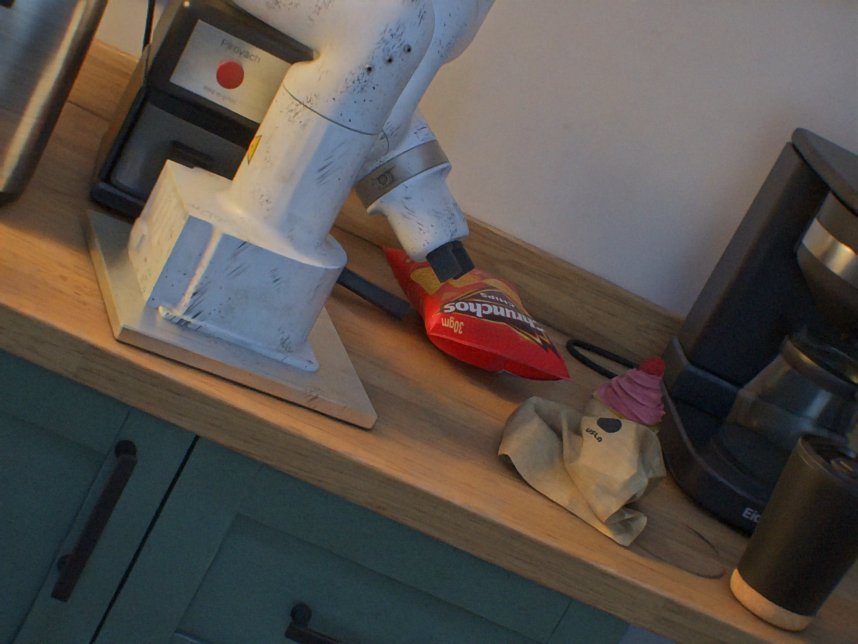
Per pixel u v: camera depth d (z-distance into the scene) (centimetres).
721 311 200.4
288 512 169.3
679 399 203.0
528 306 216.2
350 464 165.4
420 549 171.1
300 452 164.7
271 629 173.5
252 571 171.6
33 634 171.3
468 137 213.6
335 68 165.4
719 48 212.2
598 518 175.9
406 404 179.7
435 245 182.9
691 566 178.7
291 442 164.4
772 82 213.8
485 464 176.5
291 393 167.8
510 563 169.1
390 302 196.0
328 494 169.0
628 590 170.7
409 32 164.9
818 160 193.3
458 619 174.3
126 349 162.0
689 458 192.1
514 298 198.4
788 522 173.3
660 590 171.1
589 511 176.1
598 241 218.2
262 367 167.8
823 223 188.6
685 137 215.1
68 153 193.6
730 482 189.8
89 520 164.4
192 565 170.2
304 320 171.7
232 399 163.4
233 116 182.9
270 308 169.0
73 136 198.3
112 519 168.4
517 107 212.9
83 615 171.1
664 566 175.8
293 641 174.0
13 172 172.4
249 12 168.6
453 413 183.1
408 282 198.9
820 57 213.2
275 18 166.7
